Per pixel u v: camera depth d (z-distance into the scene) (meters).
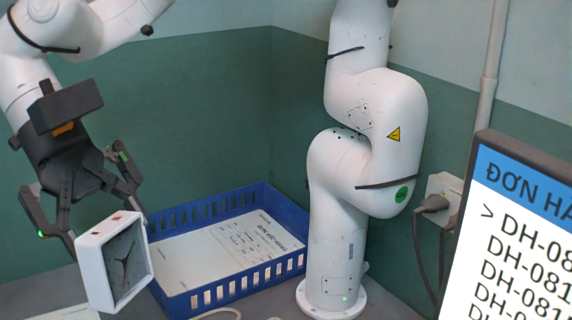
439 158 0.743
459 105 0.690
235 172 1.128
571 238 0.401
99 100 0.485
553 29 0.545
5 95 0.507
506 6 0.579
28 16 0.500
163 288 0.853
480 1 0.621
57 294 0.828
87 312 0.792
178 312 0.775
